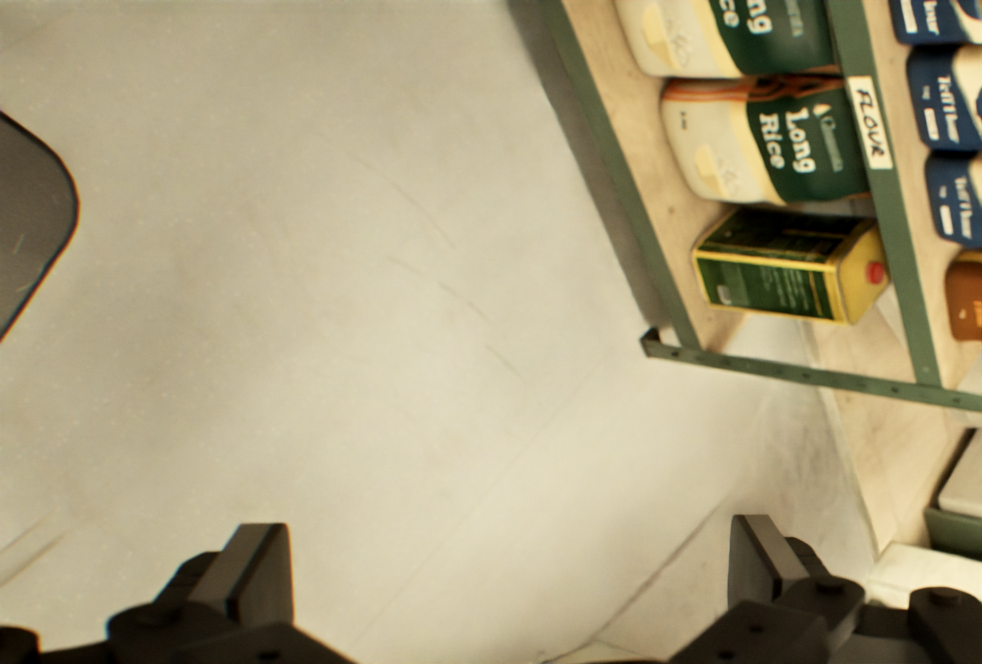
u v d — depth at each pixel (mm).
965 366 1528
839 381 1565
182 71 1058
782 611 151
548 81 1465
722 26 1310
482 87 1372
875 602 2646
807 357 2191
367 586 1356
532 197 1477
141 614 141
